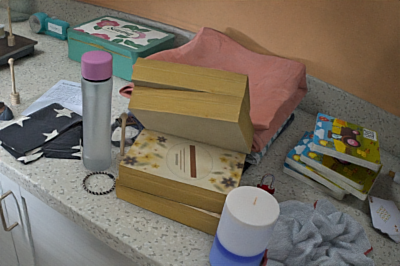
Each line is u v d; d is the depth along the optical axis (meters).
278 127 0.720
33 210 0.843
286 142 0.821
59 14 1.299
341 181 0.656
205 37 0.907
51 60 1.079
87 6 1.206
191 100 0.584
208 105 0.570
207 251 0.594
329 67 0.846
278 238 0.608
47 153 0.755
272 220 0.488
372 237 0.613
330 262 0.545
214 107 0.565
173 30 1.061
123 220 0.638
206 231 0.619
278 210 0.502
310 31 0.834
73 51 1.058
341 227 0.572
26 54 1.087
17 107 0.886
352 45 0.779
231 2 0.929
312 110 0.913
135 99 0.629
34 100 0.911
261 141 0.668
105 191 0.681
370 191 0.708
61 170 0.726
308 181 0.716
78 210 0.652
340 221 0.603
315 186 0.710
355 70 0.803
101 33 1.017
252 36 0.942
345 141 0.655
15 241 0.978
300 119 0.898
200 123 0.592
